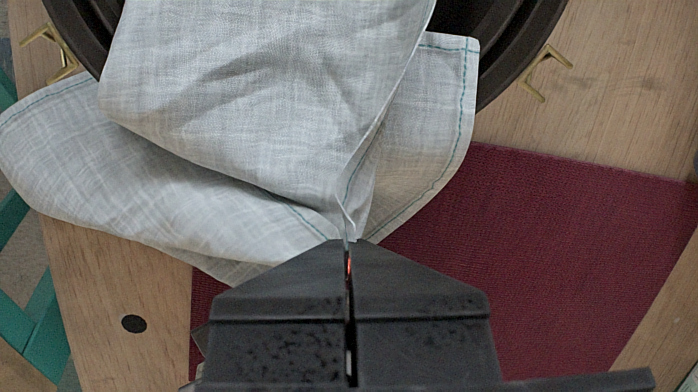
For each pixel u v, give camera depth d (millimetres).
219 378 89
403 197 277
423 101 220
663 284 389
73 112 261
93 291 346
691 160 334
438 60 219
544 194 332
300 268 130
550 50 203
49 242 323
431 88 219
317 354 93
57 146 251
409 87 220
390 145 223
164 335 372
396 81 199
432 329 97
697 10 277
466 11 253
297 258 146
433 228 338
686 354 451
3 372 337
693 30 284
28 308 412
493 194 329
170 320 365
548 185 329
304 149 220
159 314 362
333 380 89
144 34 195
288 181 217
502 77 218
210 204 223
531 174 324
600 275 375
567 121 311
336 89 221
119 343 374
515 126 309
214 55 208
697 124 319
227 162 216
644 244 364
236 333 96
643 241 363
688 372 466
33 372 353
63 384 1475
